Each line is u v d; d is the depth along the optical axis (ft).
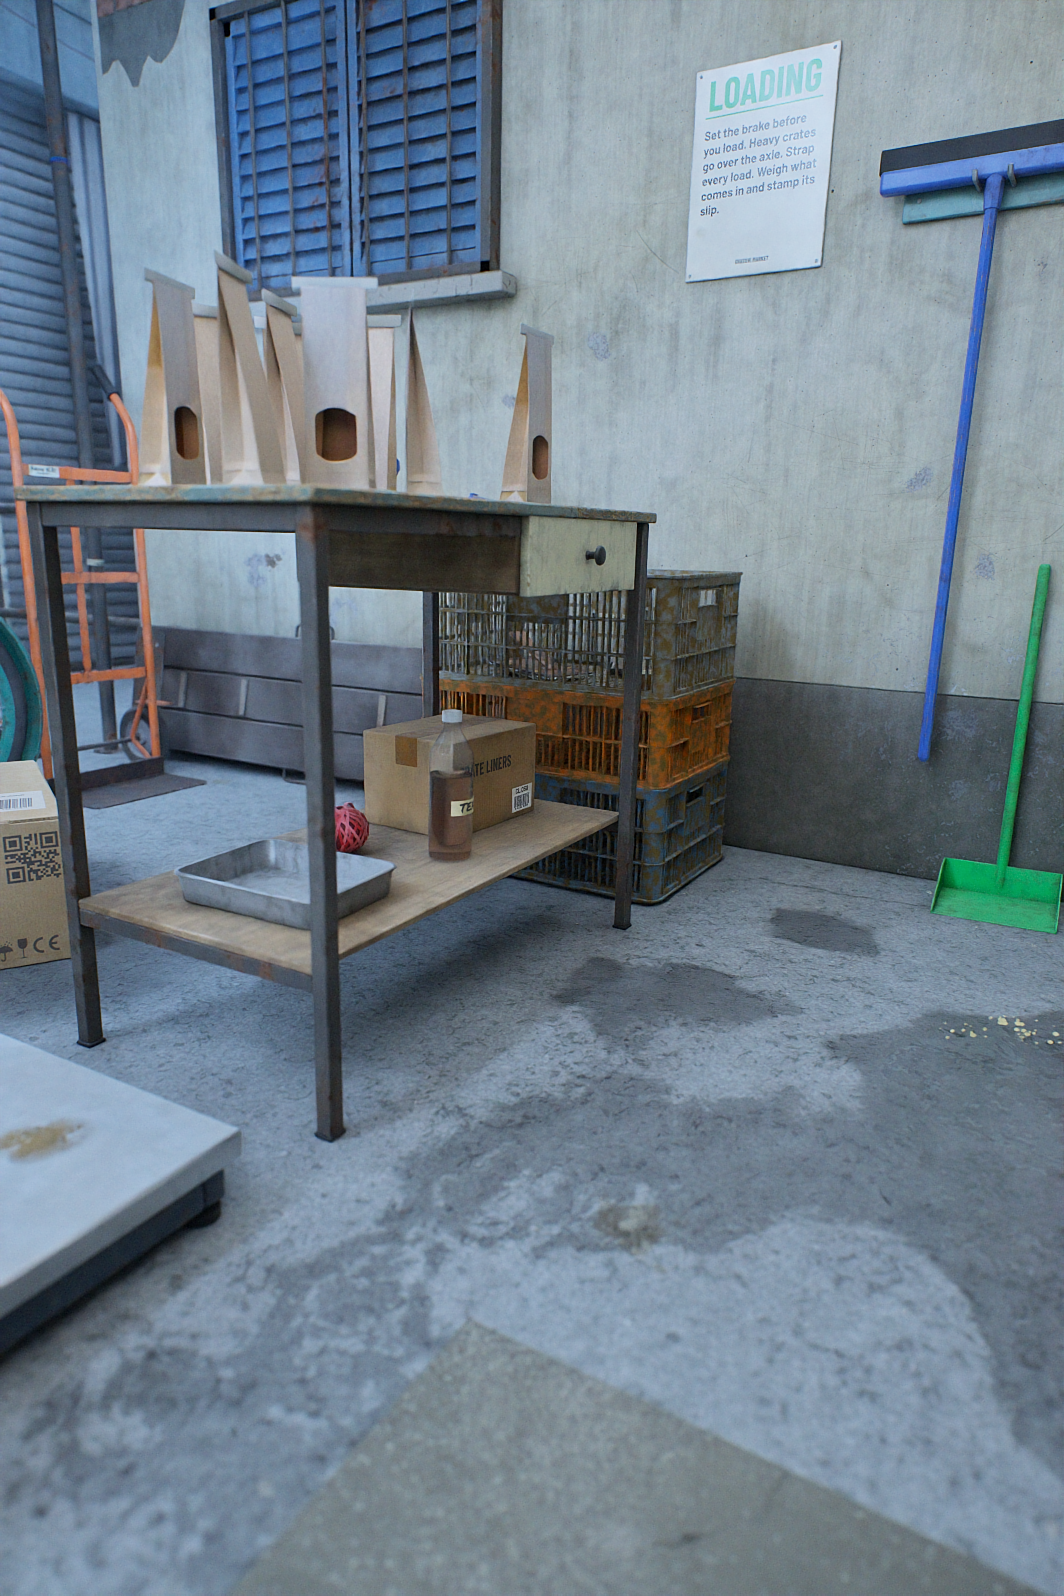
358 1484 2.671
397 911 4.661
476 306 8.574
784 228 7.229
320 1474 2.716
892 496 7.240
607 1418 2.881
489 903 6.963
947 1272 3.513
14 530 16.863
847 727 7.719
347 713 9.839
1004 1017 5.426
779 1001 5.554
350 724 9.824
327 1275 3.433
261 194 9.421
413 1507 2.611
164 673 11.068
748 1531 2.568
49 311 16.876
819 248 7.141
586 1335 3.197
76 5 16.196
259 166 9.323
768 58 7.072
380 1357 3.098
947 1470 2.770
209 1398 2.945
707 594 7.668
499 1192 3.881
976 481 6.958
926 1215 3.807
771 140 7.162
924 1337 3.224
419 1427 2.841
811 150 7.048
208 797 9.639
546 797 7.215
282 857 5.189
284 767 10.258
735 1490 2.676
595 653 6.763
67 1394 2.955
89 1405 2.919
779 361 7.443
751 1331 3.229
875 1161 4.130
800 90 7.011
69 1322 3.219
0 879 5.652
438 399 8.936
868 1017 5.389
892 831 7.707
